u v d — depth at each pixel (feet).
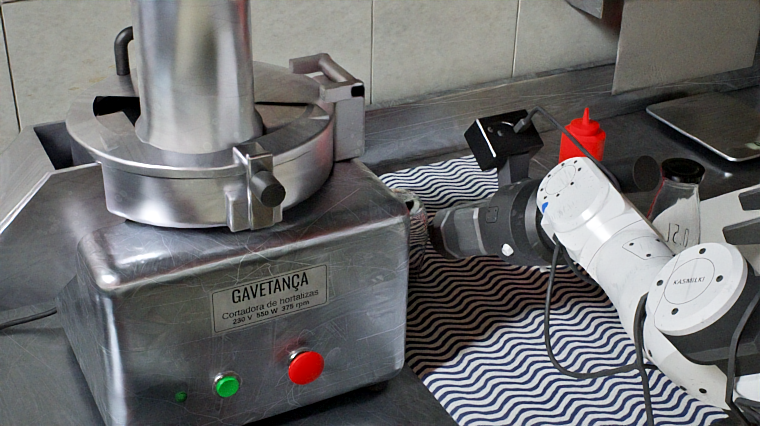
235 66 3.048
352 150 3.650
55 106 4.452
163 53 2.972
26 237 3.142
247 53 3.088
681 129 5.625
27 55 4.299
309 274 3.341
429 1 5.076
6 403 3.700
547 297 3.125
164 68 2.995
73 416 3.649
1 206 3.159
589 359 3.979
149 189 3.106
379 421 3.662
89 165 3.137
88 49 4.406
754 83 6.296
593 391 3.818
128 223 3.270
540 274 4.477
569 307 4.271
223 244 3.196
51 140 3.404
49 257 3.207
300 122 3.282
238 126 3.143
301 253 3.290
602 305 4.288
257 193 2.982
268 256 3.243
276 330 3.384
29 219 3.120
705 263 2.431
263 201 2.975
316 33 4.871
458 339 4.071
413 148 5.329
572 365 3.946
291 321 3.396
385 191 3.492
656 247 2.860
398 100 5.207
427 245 4.660
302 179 3.265
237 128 3.143
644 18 5.395
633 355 4.006
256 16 4.692
